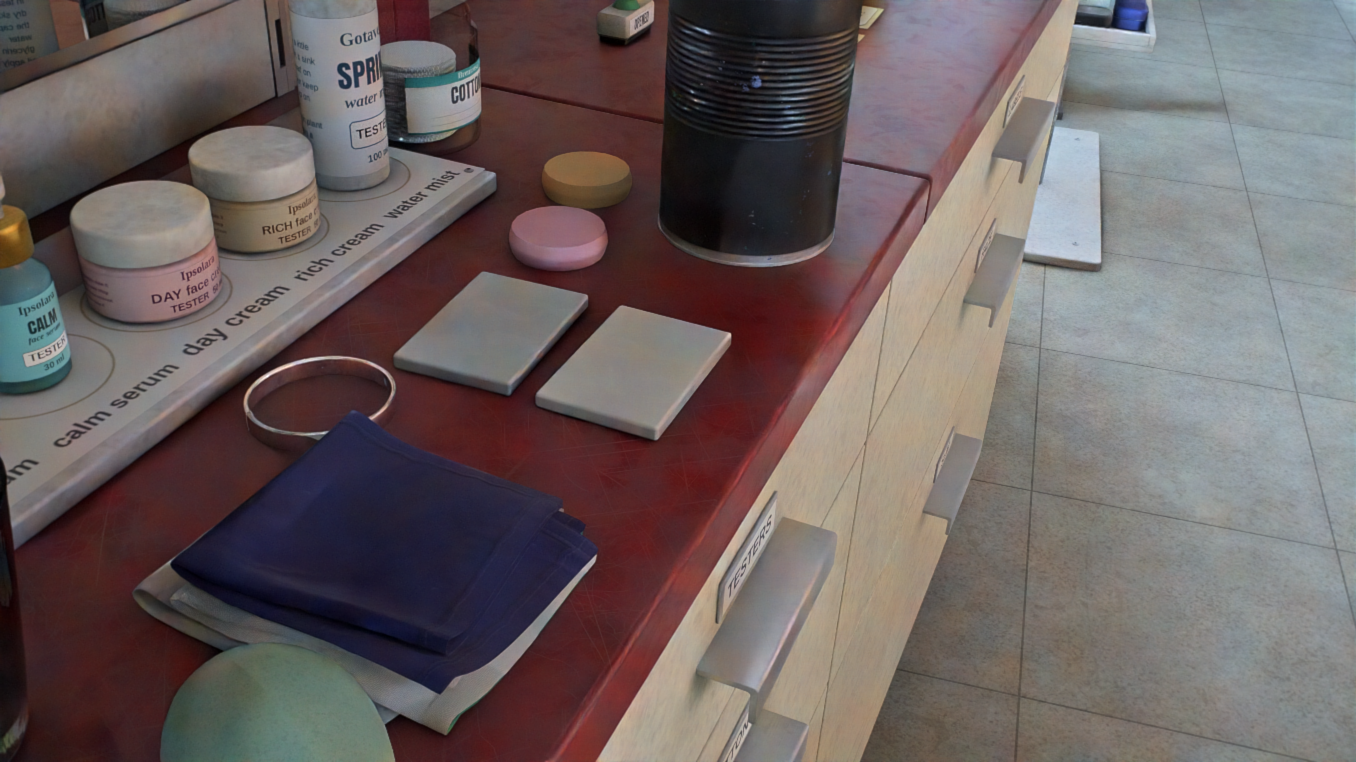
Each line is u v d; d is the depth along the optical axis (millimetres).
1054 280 2630
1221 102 3549
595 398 571
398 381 589
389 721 423
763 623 648
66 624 452
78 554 482
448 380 590
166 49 764
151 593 452
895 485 1134
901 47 1016
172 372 564
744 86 645
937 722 1625
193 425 553
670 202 706
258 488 520
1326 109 3543
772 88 644
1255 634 1787
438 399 579
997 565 1882
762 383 603
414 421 564
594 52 972
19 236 517
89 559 480
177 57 774
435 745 415
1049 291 2590
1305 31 4132
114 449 518
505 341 607
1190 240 2816
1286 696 1692
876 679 1394
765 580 675
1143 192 3018
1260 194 3041
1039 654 1734
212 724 348
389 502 496
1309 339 2480
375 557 470
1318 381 2353
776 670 641
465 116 796
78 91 711
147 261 577
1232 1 4376
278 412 564
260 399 570
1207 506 2025
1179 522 1987
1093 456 2122
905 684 1677
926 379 1148
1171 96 3569
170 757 353
